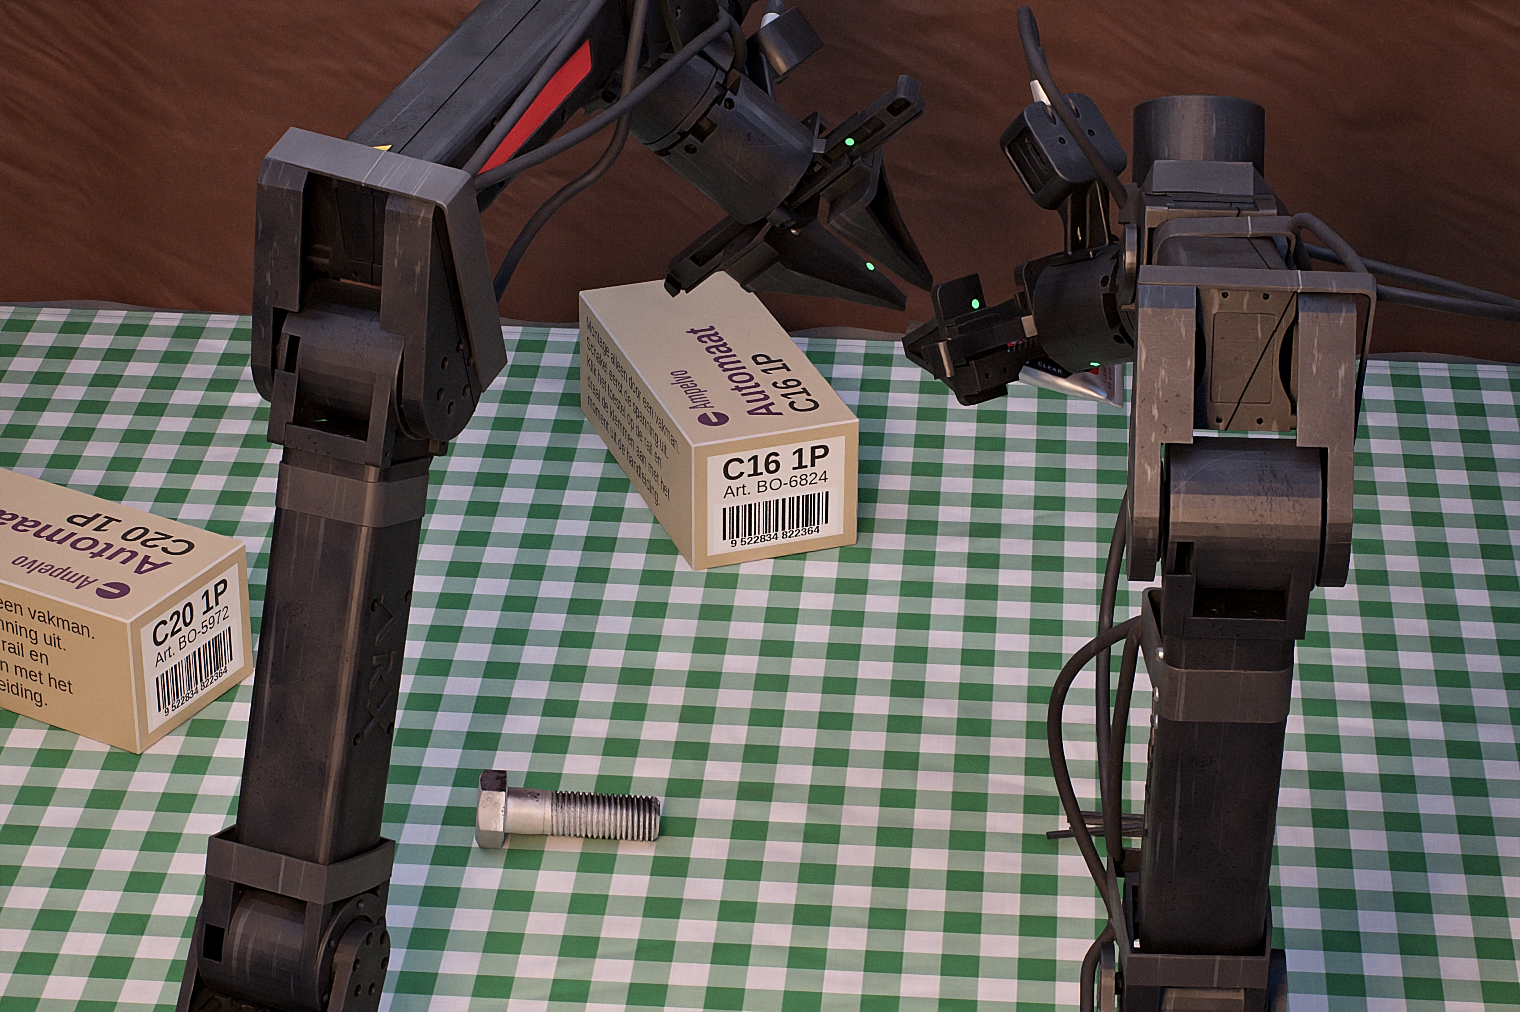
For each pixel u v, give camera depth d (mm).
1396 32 2448
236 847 1683
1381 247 2516
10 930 1948
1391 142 2483
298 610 1664
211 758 2094
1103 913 1968
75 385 2495
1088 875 1999
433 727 2124
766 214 1876
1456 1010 1896
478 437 2434
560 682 2168
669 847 2020
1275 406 1524
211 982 1707
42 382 2498
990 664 2189
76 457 2406
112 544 2131
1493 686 2171
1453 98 2468
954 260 2541
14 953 1930
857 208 1864
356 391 1637
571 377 2510
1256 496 1494
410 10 2491
